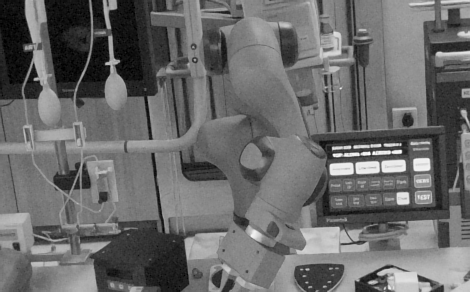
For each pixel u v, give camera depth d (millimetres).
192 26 2658
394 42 4613
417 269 2207
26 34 2812
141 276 2096
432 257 2254
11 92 2876
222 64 2274
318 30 3079
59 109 2277
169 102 4264
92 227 2412
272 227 1884
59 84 2835
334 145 2355
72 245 2444
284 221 1902
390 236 2356
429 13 4557
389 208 2350
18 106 4330
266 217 1897
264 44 2137
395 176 2344
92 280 2304
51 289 2281
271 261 1899
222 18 3233
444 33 3761
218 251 1984
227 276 1963
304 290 2146
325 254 2317
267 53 2124
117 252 2157
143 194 4407
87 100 4294
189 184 4373
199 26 2664
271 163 1935
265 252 1886
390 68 4652
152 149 2718
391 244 2362
